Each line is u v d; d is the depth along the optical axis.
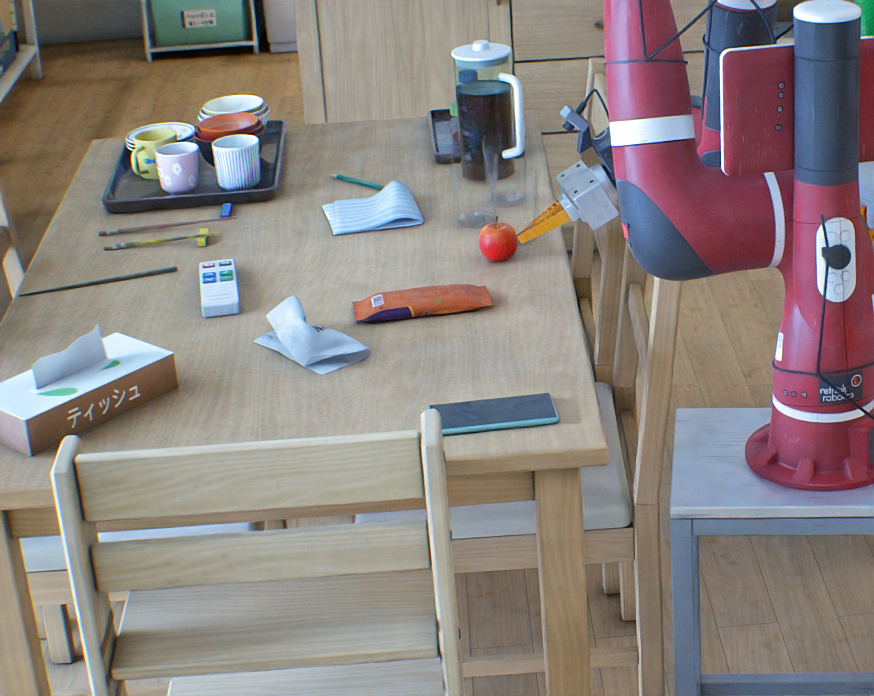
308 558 2.235
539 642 3.304
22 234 5.264
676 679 2.513
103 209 3.192
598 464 2.355
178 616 2.358
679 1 4.753
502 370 2.554
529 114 3.626
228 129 3.354
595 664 2.919
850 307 2.399
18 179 5.717
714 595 3.436
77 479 2.159
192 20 6.908
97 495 2.167
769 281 4.810
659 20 2.357
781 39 4.872
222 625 2.338
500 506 2.806
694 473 2.492
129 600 2.394
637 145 2.372
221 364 2.591
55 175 5.741
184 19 6.902
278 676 2.688
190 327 2.712
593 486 2.858
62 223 3.134
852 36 2.276
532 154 3.401
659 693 2.942
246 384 2.530
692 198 2.378
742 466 2.507
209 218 3.135
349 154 3.429
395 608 2.371
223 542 2.213
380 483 2.208
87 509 2.172
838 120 2.309
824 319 2.399
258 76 6.695
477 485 2.405
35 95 6.577
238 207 3.181
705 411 2.661
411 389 2.505
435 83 4.761
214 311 2.740
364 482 2.205
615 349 3.181
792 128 2.355
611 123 2.400
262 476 2.185
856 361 2.424
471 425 2.381
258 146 3.206
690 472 2.495
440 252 2.964
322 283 2.856
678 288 2.675
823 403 2.428
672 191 2.373
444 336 2.663
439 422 2.230
